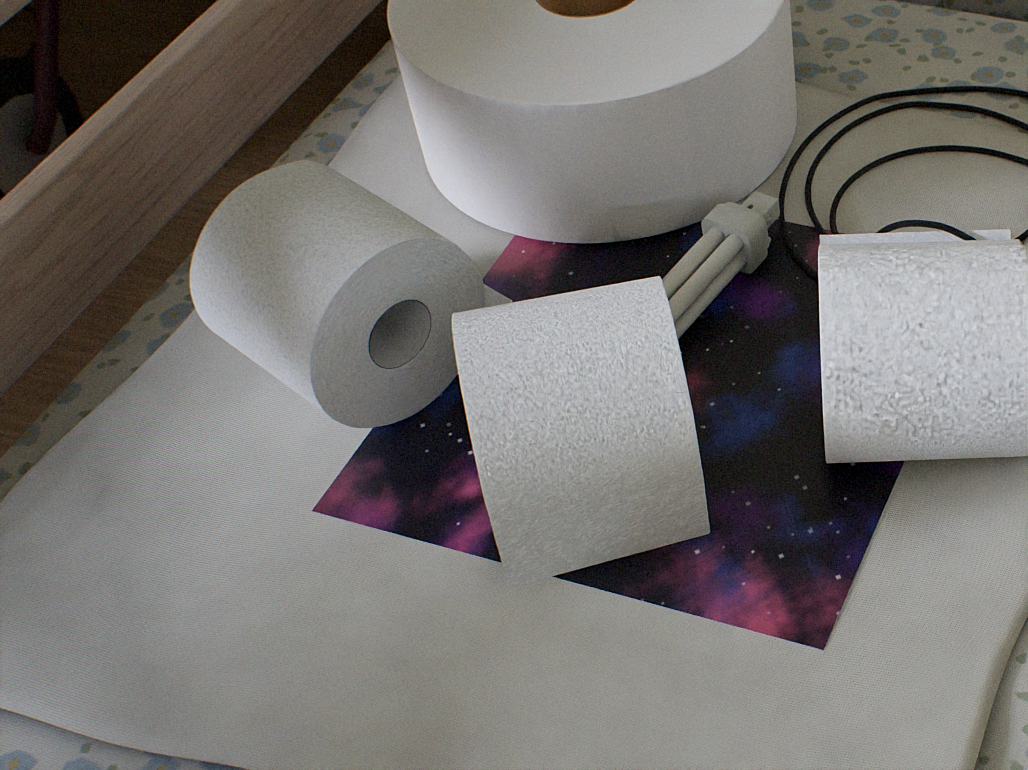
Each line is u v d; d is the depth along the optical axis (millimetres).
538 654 772
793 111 1030
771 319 925
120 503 844
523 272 958
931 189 1001
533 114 906
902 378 775
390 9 971
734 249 928
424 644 778
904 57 1103
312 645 779
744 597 791
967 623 776
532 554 786
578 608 790
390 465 857
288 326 808
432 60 933
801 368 897
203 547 823
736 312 929
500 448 751
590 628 782
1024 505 825
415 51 940
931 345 773
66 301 974
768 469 847
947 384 776
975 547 808
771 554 808
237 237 831
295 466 859
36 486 852
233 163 1927
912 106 1056
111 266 1004
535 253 970
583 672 764
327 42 1163
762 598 790
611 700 753
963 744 731
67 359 1705
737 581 797
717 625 781
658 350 763
